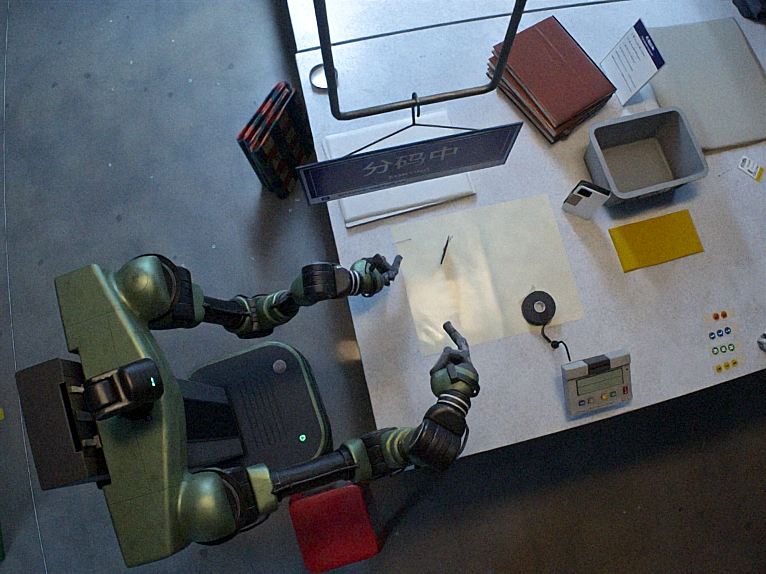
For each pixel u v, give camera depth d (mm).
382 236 1547
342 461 1255
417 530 2216
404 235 1546
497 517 2226
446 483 2258
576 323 1493
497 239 1544
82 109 2643
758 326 1488
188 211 2519
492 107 1635
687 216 1557
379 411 1444
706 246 1540
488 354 1475
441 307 1502
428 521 2224
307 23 1703
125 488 974
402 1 1721
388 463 1246
